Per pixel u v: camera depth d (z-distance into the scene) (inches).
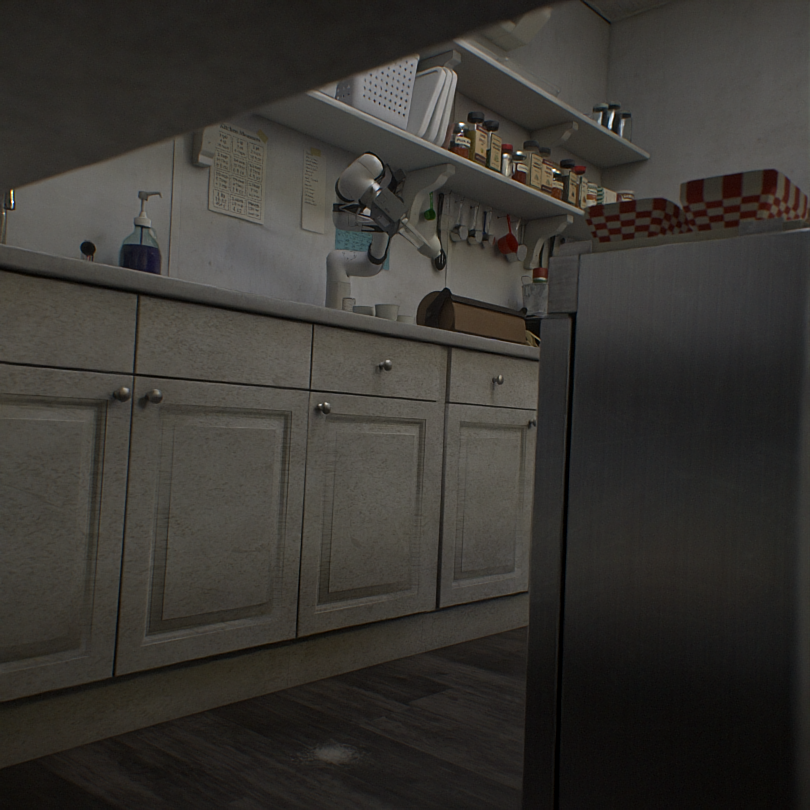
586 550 40.62
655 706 38.19
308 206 109.64
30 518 59.48
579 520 40.93
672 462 38.26
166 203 94.24
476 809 55.61
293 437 77.14
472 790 58.40
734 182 38.26
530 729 42.08
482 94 133.06
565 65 156.07
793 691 34.78
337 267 104.40
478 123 123.53
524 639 100.83
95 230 88.12
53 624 60.87
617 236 42.11
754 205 37.96
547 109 137.97
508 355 102.94
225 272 100.18
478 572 99.10
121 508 64.51
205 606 70.34
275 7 14.70
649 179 160.00
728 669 36.34
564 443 41.78
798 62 143.85
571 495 41.27
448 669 86.68
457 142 118.41
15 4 15.33
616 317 40.34
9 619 58.63
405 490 88.88
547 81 151.72
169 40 16.22
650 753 38.23
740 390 36.62
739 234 37.16
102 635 63.61
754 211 38.06
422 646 92.64
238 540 72.72
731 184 38.33
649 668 38.43
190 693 70.45
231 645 72.37
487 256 139.29
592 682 40.09
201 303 69.90
